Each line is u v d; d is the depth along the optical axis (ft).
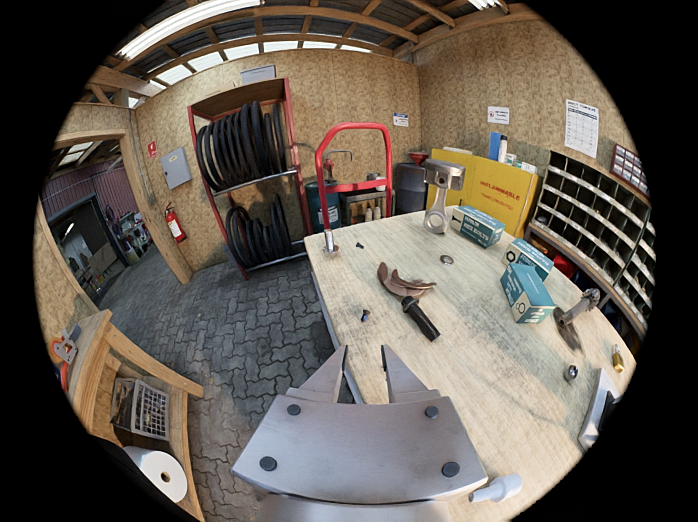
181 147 3.315
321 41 3.453
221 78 2.633
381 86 4.560
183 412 1.422
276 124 2.992
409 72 4.263
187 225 5.039
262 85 2.631
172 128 2.833
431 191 5.505
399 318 0.705
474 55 1.822
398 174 6.329
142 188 2.961
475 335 0.558
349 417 0.168
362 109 5.042
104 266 5.131
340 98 4.571
